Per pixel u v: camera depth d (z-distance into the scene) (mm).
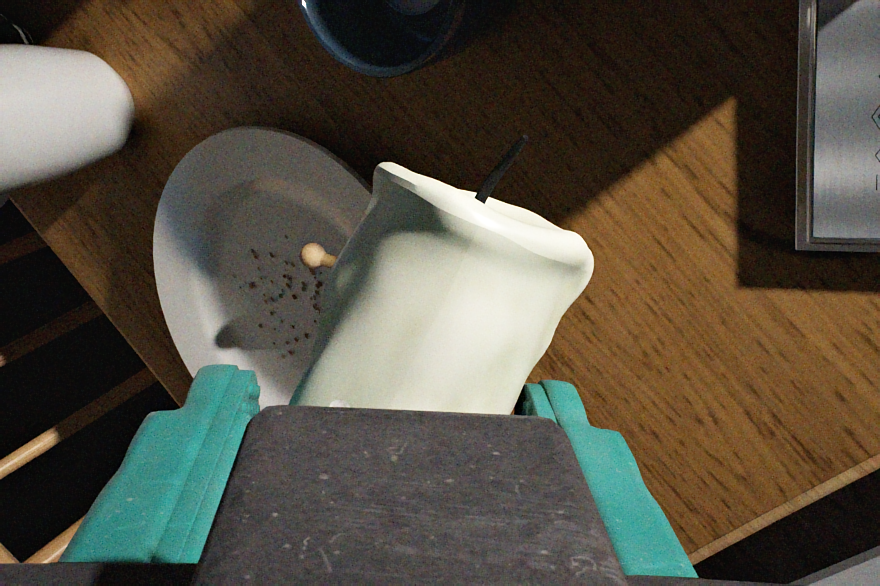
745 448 376
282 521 69
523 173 389
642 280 375
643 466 405
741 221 346
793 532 1200
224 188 470
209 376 168
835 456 357
